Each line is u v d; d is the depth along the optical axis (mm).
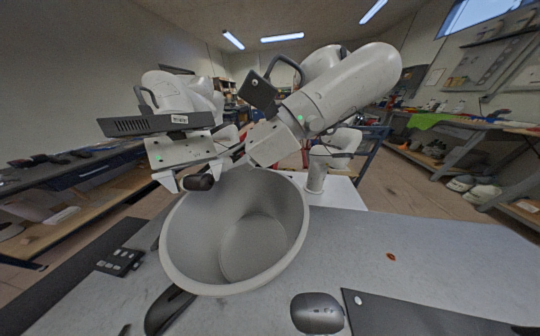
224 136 649
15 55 1193
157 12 2310
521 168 1368
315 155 548
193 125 175
